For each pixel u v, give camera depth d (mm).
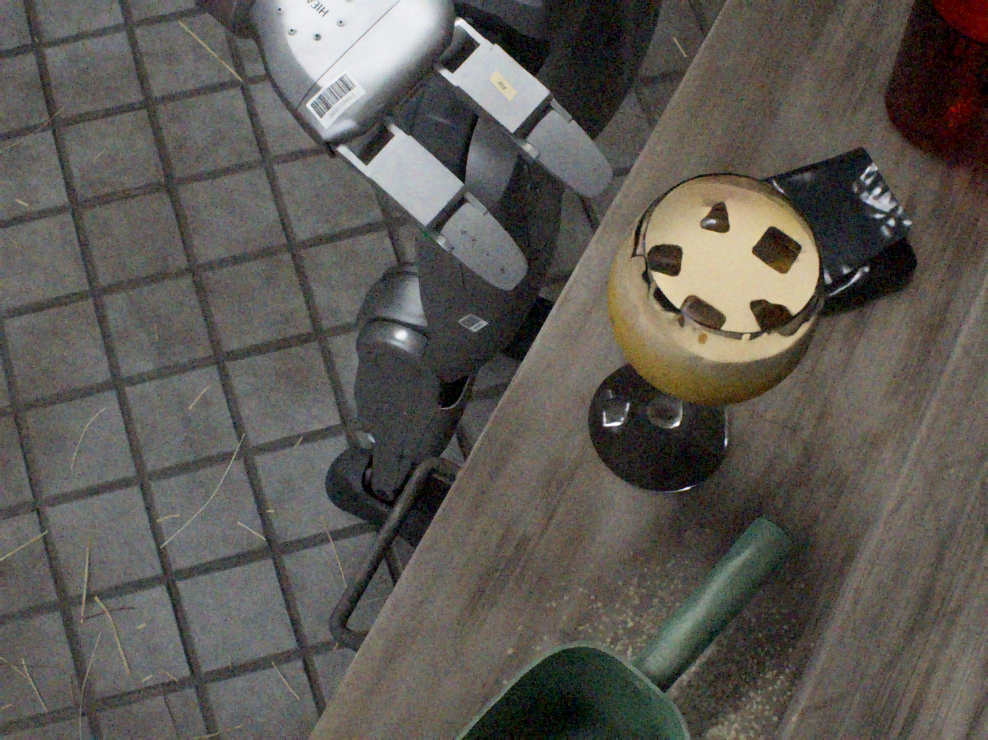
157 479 1955
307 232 2103
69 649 1863
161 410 1989
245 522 1946
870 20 1232
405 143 869
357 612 1918
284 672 1881
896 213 1122
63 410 1975
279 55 876
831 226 1135
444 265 1461
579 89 1625
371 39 871
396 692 998
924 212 1171
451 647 1012
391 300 1625
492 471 1060
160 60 2180
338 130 868
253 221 2101
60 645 1864
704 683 1020
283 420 2001
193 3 2221
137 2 2213
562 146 879
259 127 2155
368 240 2108
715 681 1021
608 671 970
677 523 1059
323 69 870
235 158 2134
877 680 548
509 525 1047
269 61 879
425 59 871
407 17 873
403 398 1690
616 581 1040
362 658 1004
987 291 612
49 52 2168
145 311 2037
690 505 1065
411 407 1697
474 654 1012
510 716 971
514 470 1062
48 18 2189
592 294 1116
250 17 888
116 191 2097
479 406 2035
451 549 1037
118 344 2016
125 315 2032
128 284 2049
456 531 1042
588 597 1034
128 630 1880
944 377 597
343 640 1102
